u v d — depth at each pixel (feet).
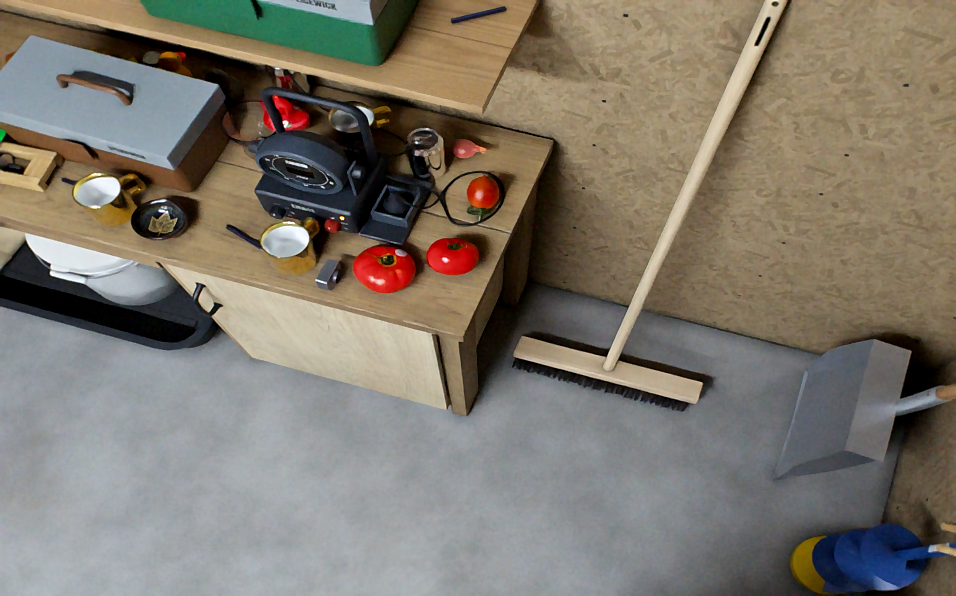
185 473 7.882
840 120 4.940
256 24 4.356
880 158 5.168
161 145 5.320
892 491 7.745
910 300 6.753
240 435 8.014
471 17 4.541
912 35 4.190
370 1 3.941
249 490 7.821
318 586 7.502
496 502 7.771
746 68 4.520
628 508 7.746
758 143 5.367
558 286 8.518
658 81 5.066
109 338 8.385
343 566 7.565
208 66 5.908
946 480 6.802
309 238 5.343
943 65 4.318
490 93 4.395
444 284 5.541
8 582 7.525
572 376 8.107
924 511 6.965
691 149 5.633
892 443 7.961
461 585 7.501
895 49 4.307
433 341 5.772
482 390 8.170
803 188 5.698
